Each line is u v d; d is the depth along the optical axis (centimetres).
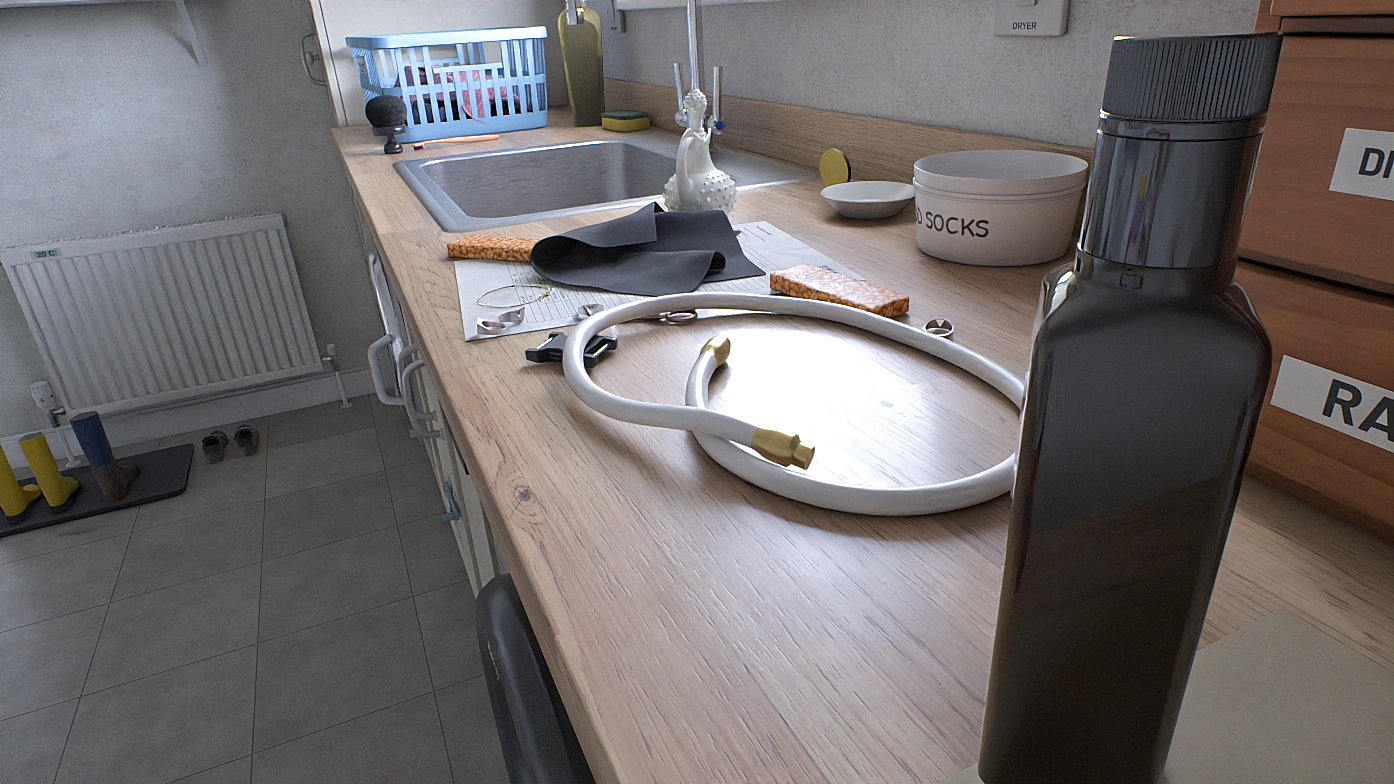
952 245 72.2
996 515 37.7
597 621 32.6
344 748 140.2
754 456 41.2
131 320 231.2
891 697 28.2
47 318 223.3
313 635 166.7
